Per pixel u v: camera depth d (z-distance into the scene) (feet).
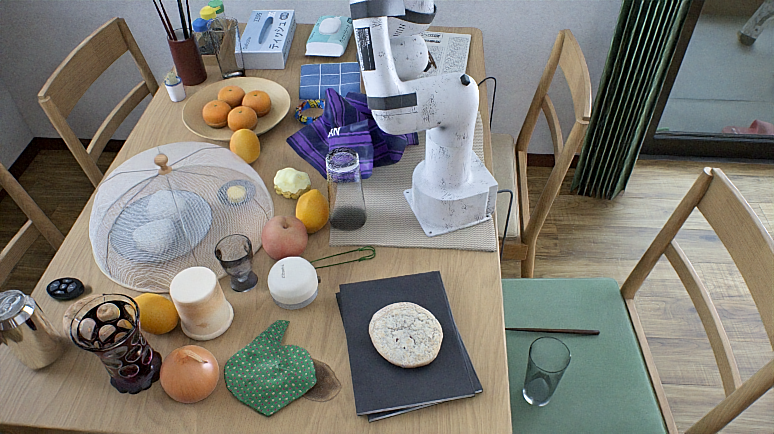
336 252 3.384
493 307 3.097
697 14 6.104
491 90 6.661
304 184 3.690
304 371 2.835
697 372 5.332
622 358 3.833
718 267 6.199
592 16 5.935
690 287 3.705
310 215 3.356
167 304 2.940
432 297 3.074
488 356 2.890
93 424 2.663
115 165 3.964
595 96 6.614
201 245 3.437
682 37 6.303
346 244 3.413
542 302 4.151
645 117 6.140
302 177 3.716
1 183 3.839
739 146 7.284
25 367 2.875
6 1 6.265
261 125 4.240
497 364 2.858
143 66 5.254
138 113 7.262
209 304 2.835
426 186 3.384
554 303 4.142
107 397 2.758
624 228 6.620
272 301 3.145
